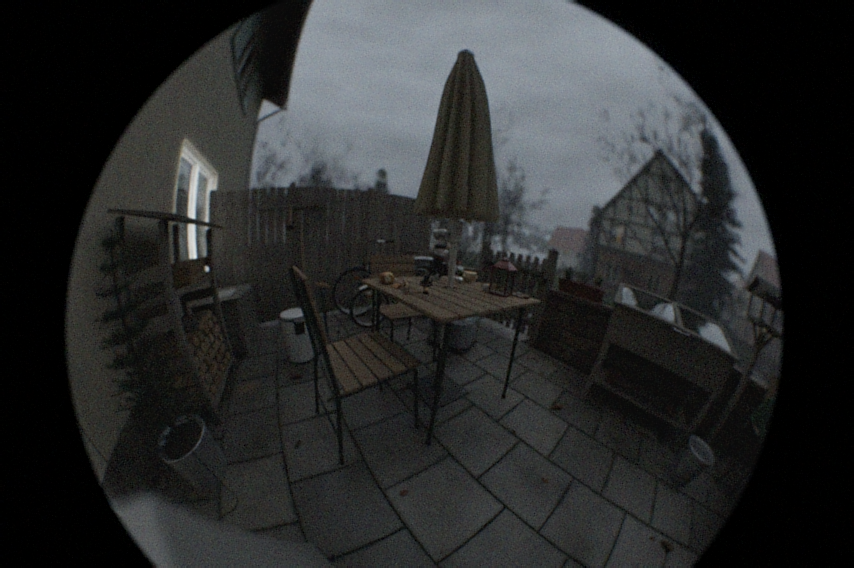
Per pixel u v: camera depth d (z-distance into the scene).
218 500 0.413
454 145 0.771
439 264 1.367
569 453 0.885
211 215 1.357
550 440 0.998
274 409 1.052
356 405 1.228
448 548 0.494
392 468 0.845
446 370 1.697
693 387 0.692
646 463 0.641
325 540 0.461
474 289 1.207
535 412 1.238
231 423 0.840
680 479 0.378
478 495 0.722
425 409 1.258
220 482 0.497
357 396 1.308
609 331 1.104
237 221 1.610
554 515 0.566
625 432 0.931
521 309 1.123
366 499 0.675
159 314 0.661
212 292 1.058
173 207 0.657
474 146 0.752
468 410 1.267
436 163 0.828
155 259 0.572
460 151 0.765
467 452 0.959
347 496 0.671
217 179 1.358
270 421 0.957
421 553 0.473
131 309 0.218
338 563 0.386
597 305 1.517
